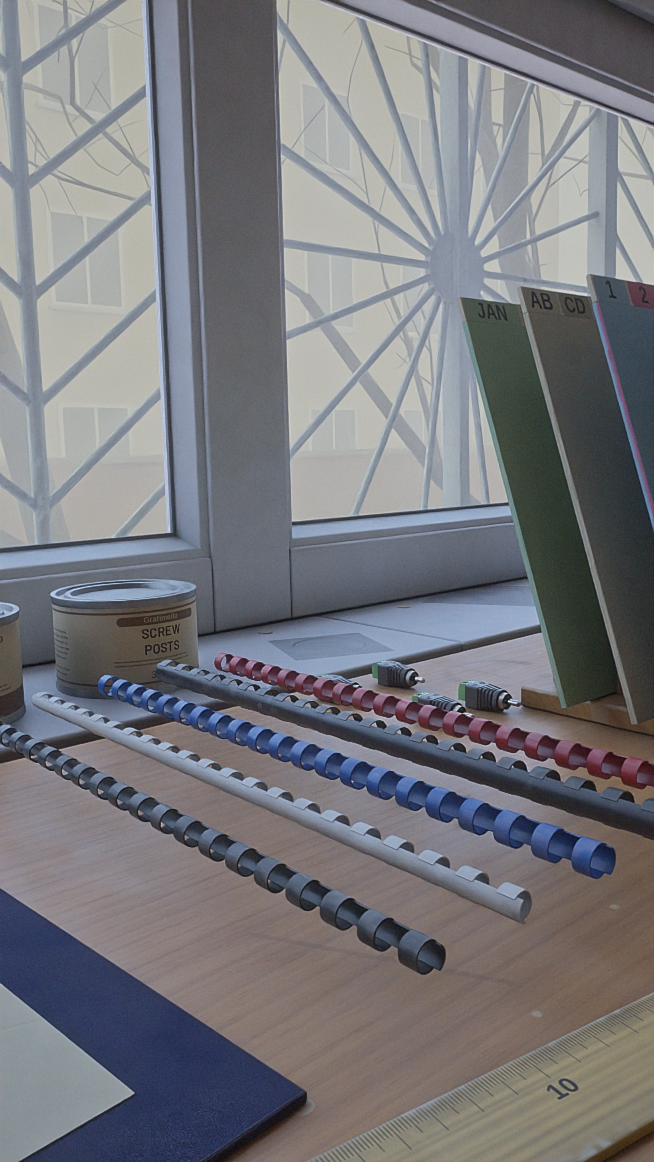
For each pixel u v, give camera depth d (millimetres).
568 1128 202
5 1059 229
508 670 619
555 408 469
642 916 296
